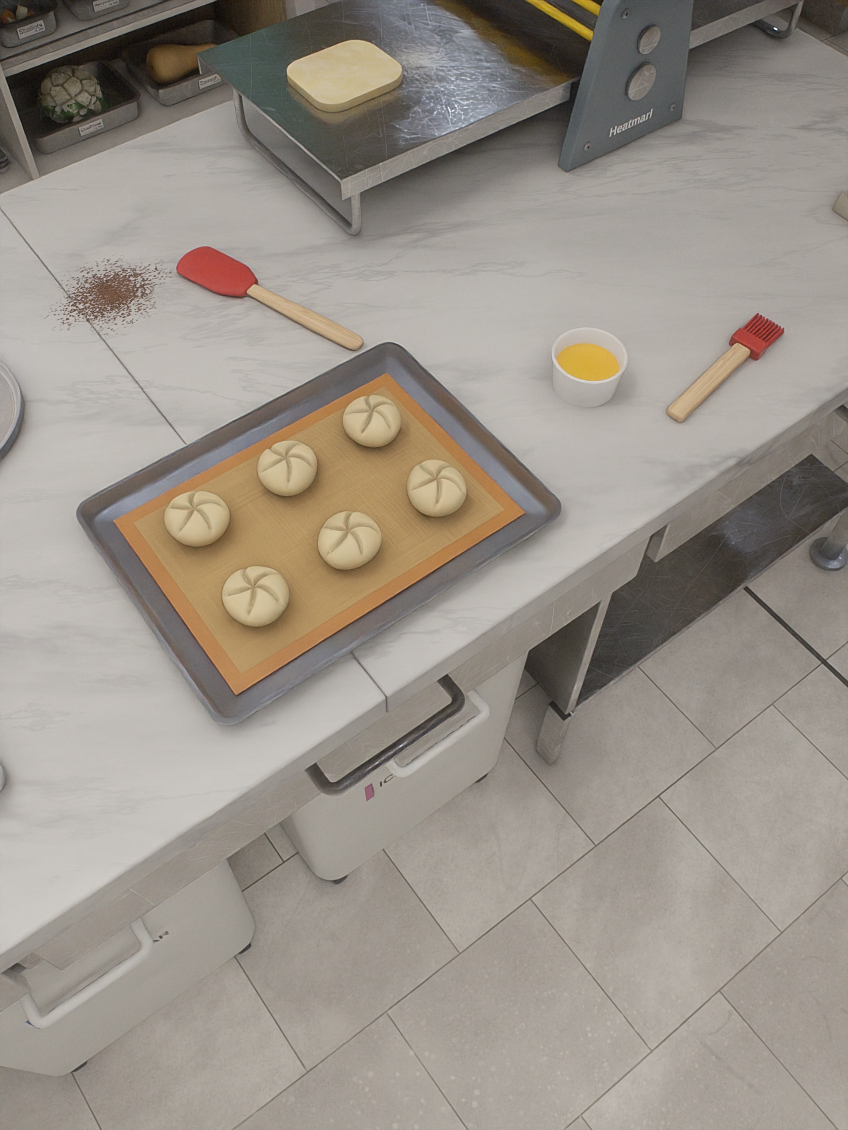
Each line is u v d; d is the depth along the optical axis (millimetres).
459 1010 1552
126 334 1134
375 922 1626
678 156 1326
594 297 1171
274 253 1211
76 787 838
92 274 1191
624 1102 1480
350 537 923
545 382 1095
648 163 1316
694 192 1283
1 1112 1465
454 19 1292
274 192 1277
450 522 984
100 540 965
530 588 949
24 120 2618
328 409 1065
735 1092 1486
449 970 1585
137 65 2748
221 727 869
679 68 1289
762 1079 1496
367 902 1644
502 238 1229
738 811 1731
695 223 1248
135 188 1282
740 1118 1467
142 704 881
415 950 1602
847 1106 1474
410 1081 1496
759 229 1243
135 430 1055
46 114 2565
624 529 987
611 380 1038
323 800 1227
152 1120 1462
